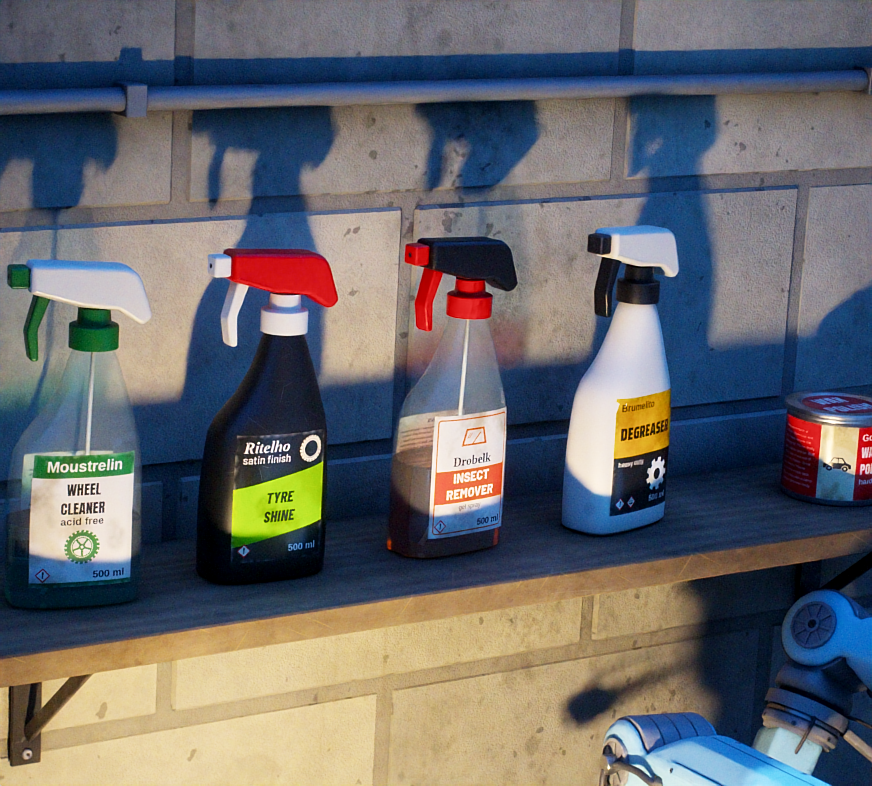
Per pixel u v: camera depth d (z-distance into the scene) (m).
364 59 1.945
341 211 1.966
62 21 1.806
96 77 1.829
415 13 1.961
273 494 1.834
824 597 2.076
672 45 2.100
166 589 1.827
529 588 1.897
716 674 2.284
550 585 1.907
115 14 1.826
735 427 2.228
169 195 1.882
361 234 1.978
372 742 2.096
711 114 2.138
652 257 1.997
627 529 2.018
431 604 1.852
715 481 2.187
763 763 1.812
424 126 1.988
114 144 1.849
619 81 2.053
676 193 2.137
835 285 2.257
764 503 2.127
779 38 2.159
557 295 2.092
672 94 2.088
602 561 1.945
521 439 2.109
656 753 1.892
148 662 1.734
